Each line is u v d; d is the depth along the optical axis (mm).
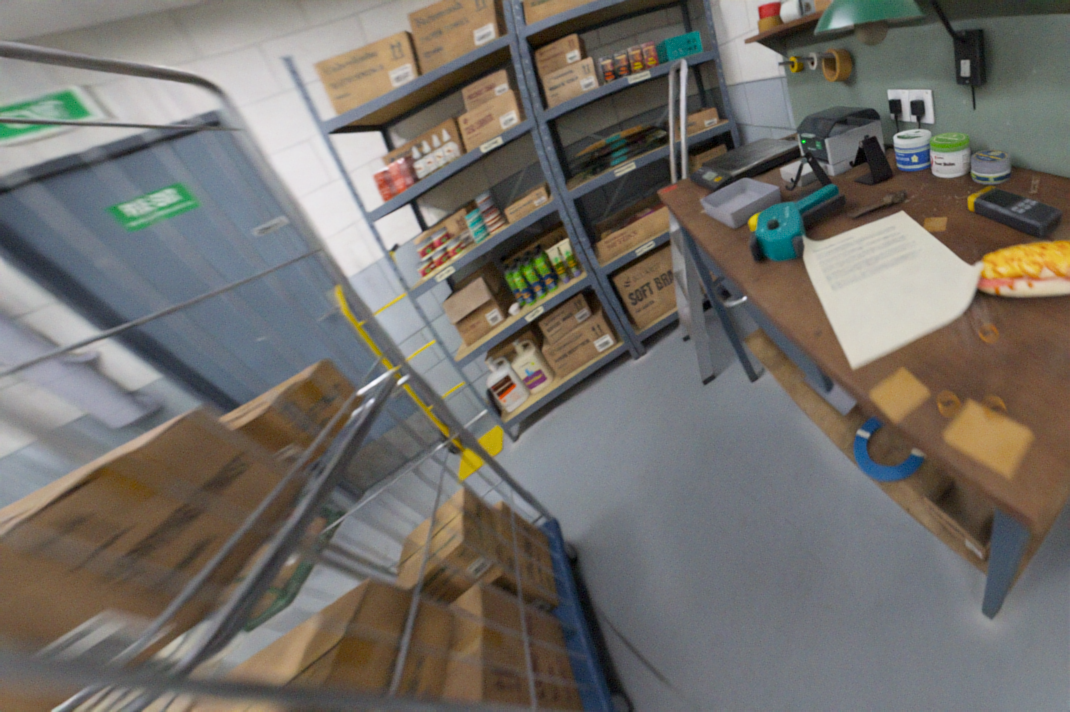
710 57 1650
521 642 276
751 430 1309
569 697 269
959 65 797
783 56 1297
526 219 1111
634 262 1654
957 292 483
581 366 1442
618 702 351
